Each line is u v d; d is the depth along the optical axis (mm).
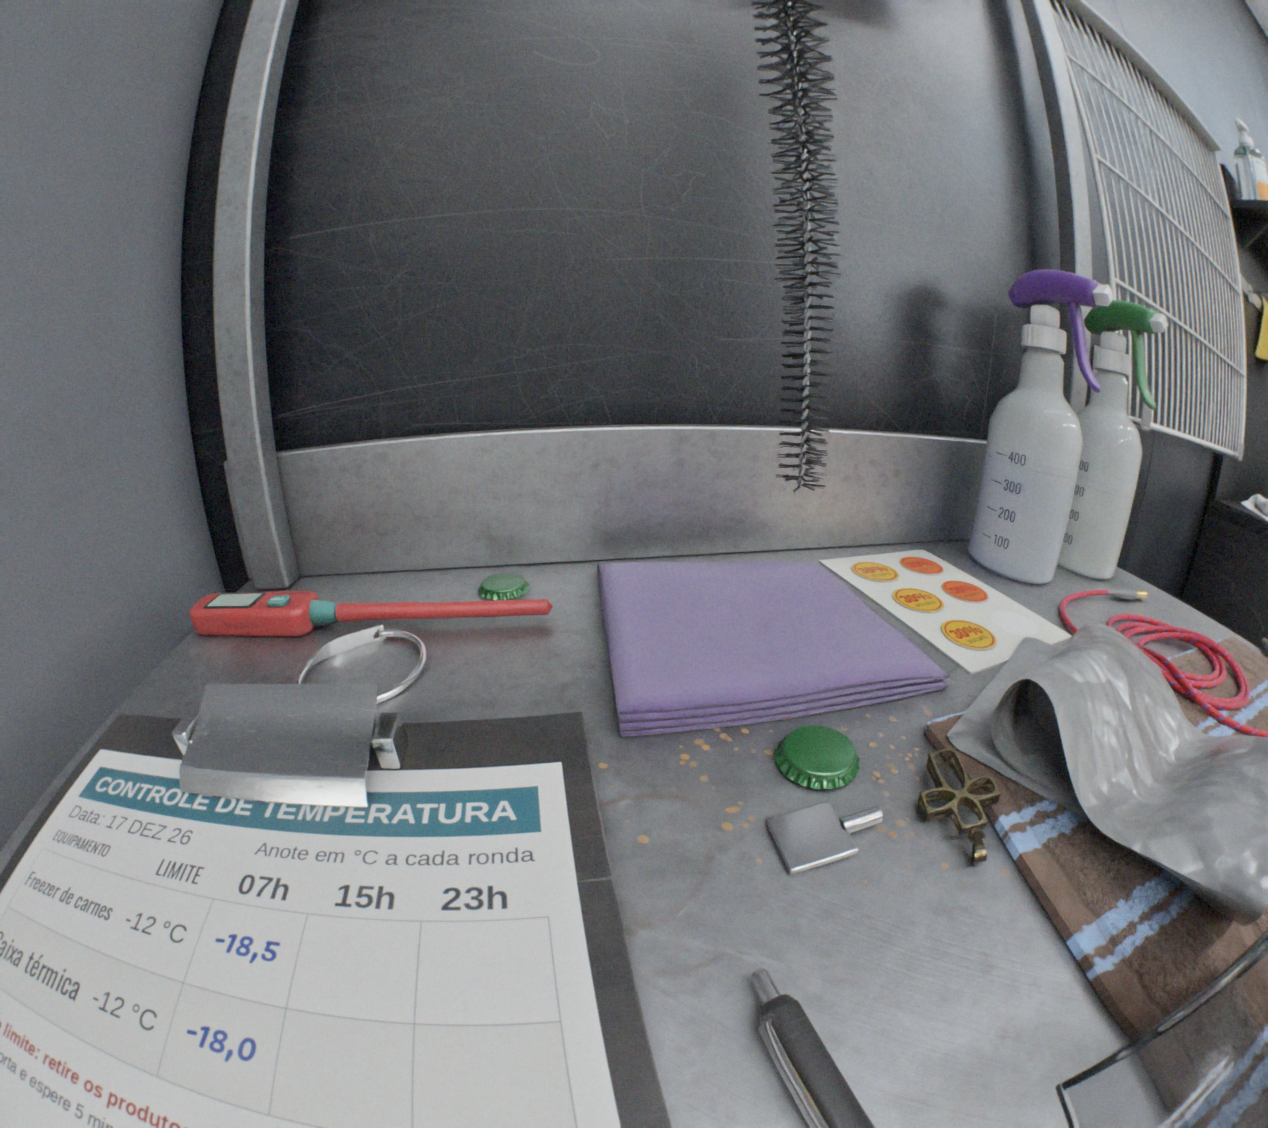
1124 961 60
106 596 187
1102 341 269
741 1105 61
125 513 206
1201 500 490
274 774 132
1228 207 276
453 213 262
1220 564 468
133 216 163
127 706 161
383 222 255
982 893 102
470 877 116
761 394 337
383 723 156
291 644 231
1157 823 81
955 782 146
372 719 157
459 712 192
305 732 148
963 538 388
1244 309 351
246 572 323
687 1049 76
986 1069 54
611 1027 79
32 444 127
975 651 223
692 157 268
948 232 305
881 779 153
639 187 273
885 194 289
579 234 280
